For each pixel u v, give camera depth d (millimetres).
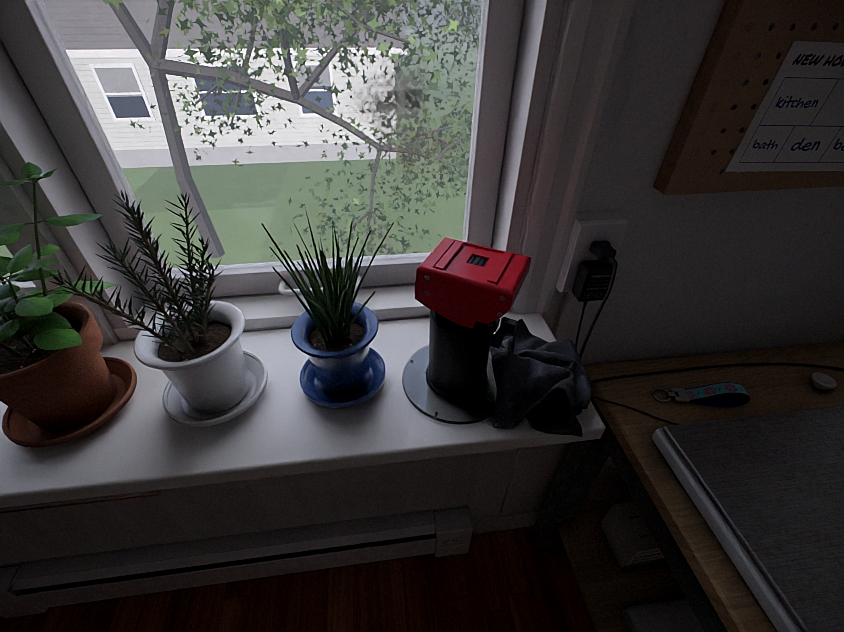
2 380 388
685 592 593
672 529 552
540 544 1150
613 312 702
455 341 451
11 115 423
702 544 520
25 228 469
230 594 1105
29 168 389
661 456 617
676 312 723
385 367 563
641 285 670
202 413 495
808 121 492
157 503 903
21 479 434
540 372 487
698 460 561
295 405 512
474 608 1085
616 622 900
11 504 430
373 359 555
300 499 975
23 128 437
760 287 710
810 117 489
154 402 514
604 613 913
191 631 1042
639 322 727
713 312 736
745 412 681
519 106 496
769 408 688
